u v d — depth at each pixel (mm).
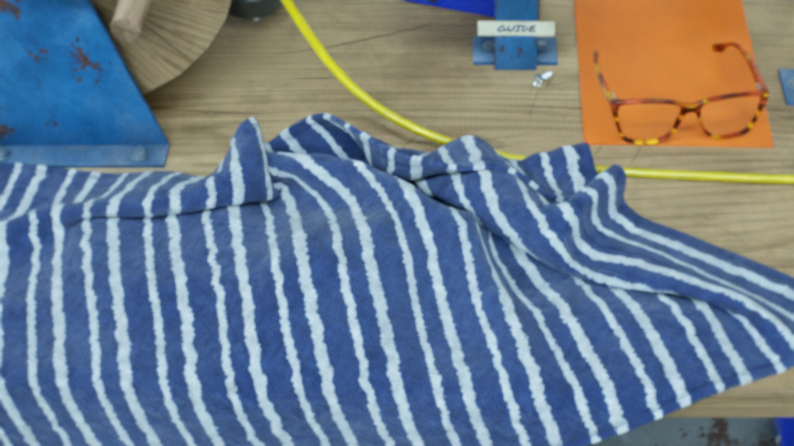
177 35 1190
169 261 1119
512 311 1064
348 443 1083
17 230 1159
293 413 1062
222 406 1058
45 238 1165
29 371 1065
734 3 1373
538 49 1324
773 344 1049
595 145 1233
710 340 1055
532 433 1050
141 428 1082
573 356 1056
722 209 1169
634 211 1159
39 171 1232
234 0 1339
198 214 1156
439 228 1100
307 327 1062
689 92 1276
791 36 1336
